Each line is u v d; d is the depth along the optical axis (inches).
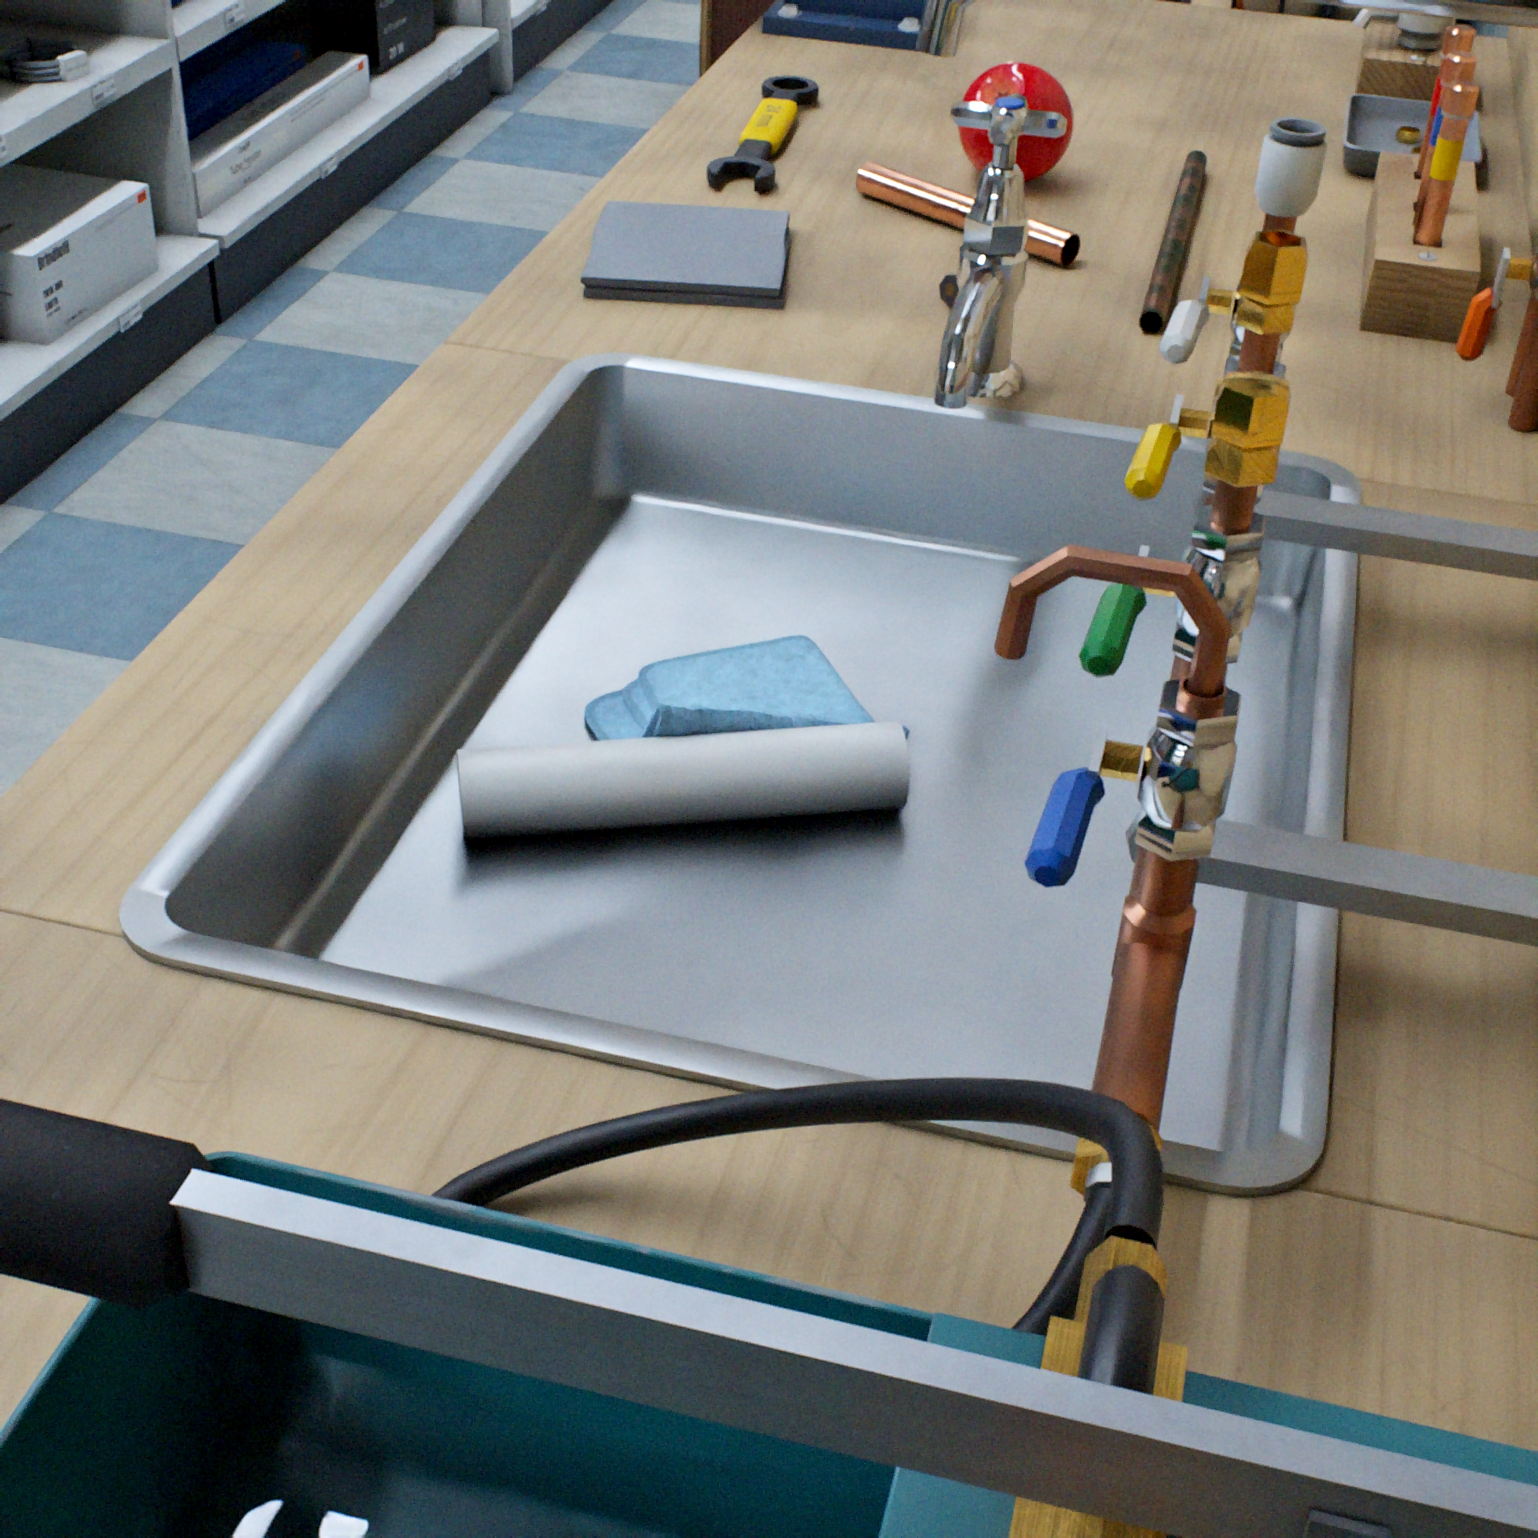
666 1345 13.17
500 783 35.46
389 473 40.98
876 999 33.33
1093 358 46.83
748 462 45.68
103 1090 26.79
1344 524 36.54
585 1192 25.67
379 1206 19.13
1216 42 67.79
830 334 47.35
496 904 34.91
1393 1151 26.80
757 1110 24.16
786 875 35.86
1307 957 29.64
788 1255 24.97
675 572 44.23
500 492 40.55
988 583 44.37
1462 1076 28.00
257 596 36.96
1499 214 55.55
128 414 119.50
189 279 125.34
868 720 39.27
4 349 112.19
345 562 38.07
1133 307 49.34
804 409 44.61
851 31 65.81
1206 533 28.48
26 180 118.86
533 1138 26.39
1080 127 60.14
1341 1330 24.37
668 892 35.35
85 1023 27.80
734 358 46.07
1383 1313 24.60
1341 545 36.68
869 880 35.84
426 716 38.78
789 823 37.09
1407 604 38.33
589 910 34.88
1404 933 30.45
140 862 30.65
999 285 43.05
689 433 45.66
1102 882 36.05
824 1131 26.69
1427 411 45.23
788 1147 26.43
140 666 34.96
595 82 173.15
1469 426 44.69
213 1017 27.99
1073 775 24.93
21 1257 13.76
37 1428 17.16
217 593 37.00
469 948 33.96
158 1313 19.06
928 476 44.73
